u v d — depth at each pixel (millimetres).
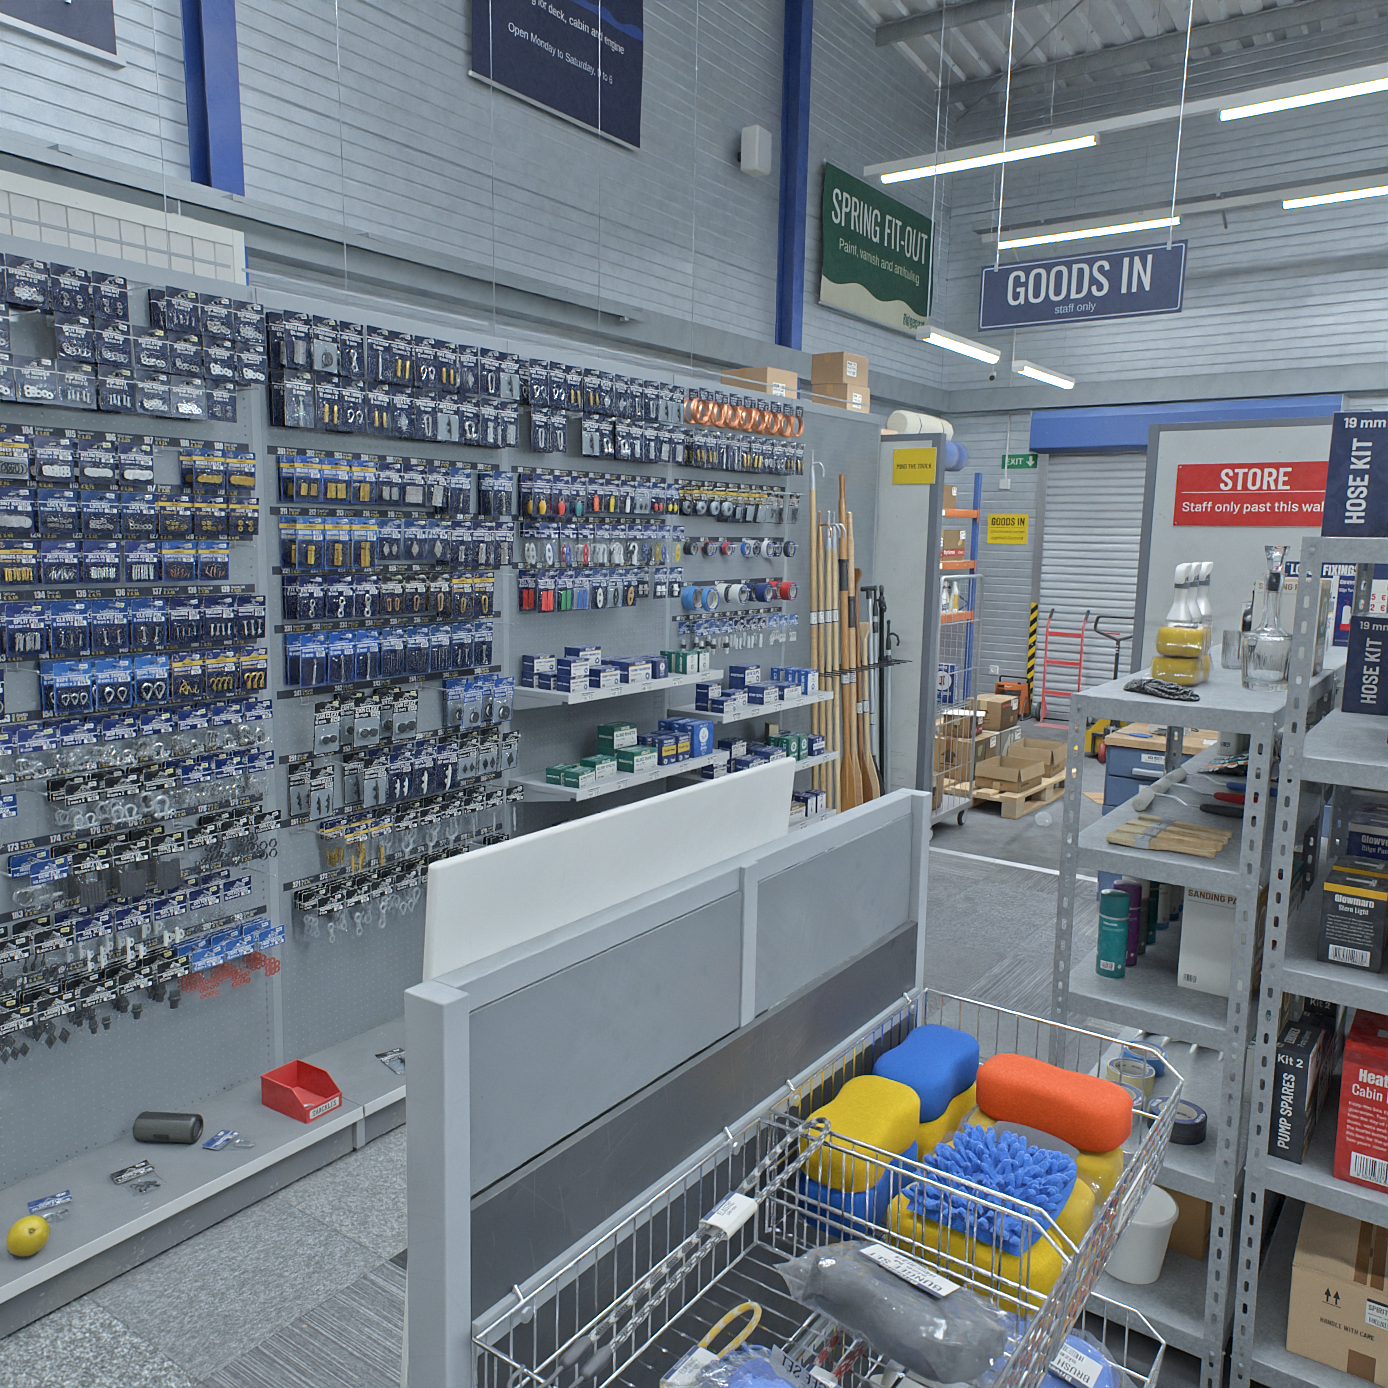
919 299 11106
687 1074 1272
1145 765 5362
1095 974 2703
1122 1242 2667
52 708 2892
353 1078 3525
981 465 11706
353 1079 3519
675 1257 1106
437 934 1005
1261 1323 2571
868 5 9722
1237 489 5506
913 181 10880
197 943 3249
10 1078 2931
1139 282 6082
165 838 3065
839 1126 1431
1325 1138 2522
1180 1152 2578
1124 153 10625
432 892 994
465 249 6470
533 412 4066
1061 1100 1503
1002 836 7031
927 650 6521
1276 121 9913
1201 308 10385
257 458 3318
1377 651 2812
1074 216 10600
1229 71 10076
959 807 7117
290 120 5513
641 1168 1217
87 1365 2551
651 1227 1216
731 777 1366
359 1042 3767
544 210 6941
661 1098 1235
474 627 3953
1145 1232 2641
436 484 3759
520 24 6572
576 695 4100
